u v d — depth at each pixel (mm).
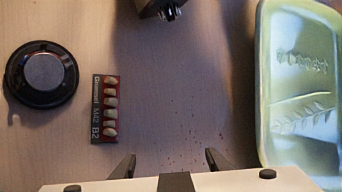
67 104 329
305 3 428
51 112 323
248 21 417
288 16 421
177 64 376
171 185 122
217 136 378
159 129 357
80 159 325
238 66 402
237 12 414
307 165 392
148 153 348
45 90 310
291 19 423
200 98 378
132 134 346
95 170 328
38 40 325
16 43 322
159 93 363
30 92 312
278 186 127
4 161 303
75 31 343
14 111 312
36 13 333
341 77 440
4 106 310
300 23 428
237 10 414
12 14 325
